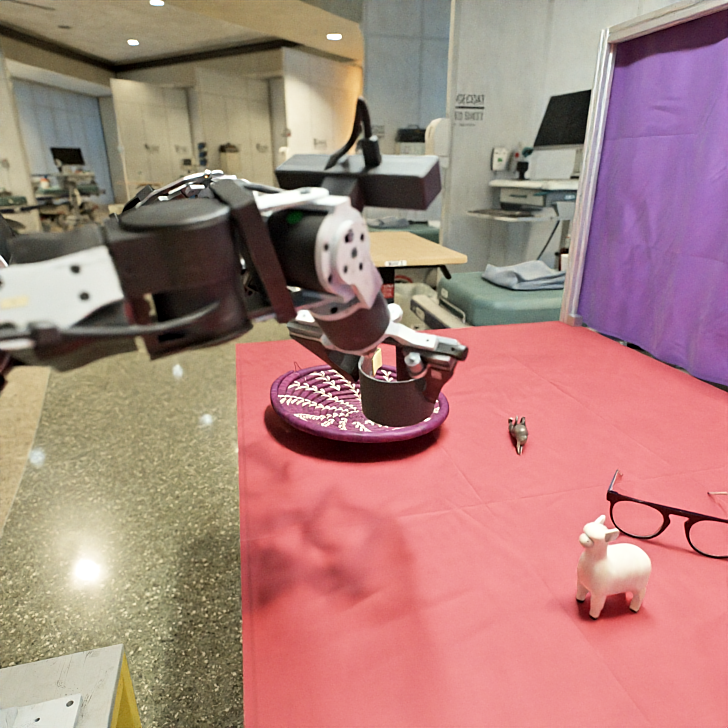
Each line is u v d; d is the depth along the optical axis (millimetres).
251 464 720
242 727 1144
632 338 1221
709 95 962
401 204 356
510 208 3274
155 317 340
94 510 1864
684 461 731
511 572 530
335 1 5983
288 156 7807
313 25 6479
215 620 1414
